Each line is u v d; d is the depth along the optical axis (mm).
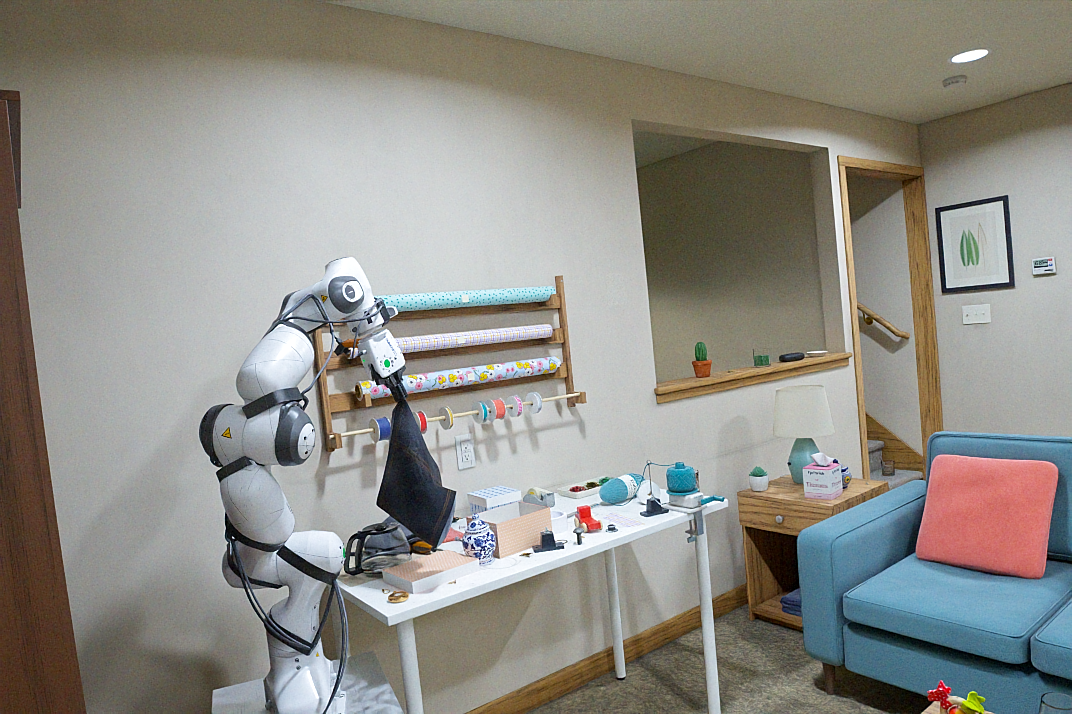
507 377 2432
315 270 2126
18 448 1019
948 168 4338
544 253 2643
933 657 2077
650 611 2929
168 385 1879
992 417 4289
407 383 2199
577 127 2753
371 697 1546
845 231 3873
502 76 2548
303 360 1391
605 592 2784
